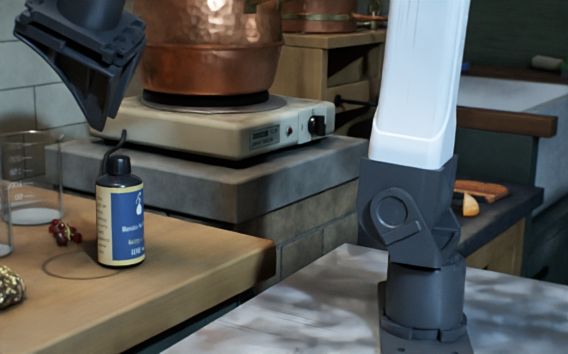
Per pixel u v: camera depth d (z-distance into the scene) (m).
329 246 1.285
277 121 1.163
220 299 0.851
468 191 1.656
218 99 1.181
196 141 1.131
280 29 1.222
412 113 0.646
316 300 0.781
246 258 0.878
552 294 0.808
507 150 1.783
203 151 1.128
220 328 0.717
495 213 1.558
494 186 1.699
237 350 0.676
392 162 0.653
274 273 0.928
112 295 0.763
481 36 2.695
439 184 0.645
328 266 0.870
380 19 1.580
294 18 1.584
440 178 0.644
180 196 1.102
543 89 2.342
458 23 0.632
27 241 0.905
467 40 2.723
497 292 0.810
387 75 0.650
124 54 0.770
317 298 0.786
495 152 1.799
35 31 0.764
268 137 1.150
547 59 2.521
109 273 0.817
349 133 1.797
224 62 1.155
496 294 0.805
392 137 0.651
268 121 1.146
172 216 1.126
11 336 0.676
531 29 2.605
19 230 0.941
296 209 1.194
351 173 1.294
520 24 2.621
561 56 2.571
